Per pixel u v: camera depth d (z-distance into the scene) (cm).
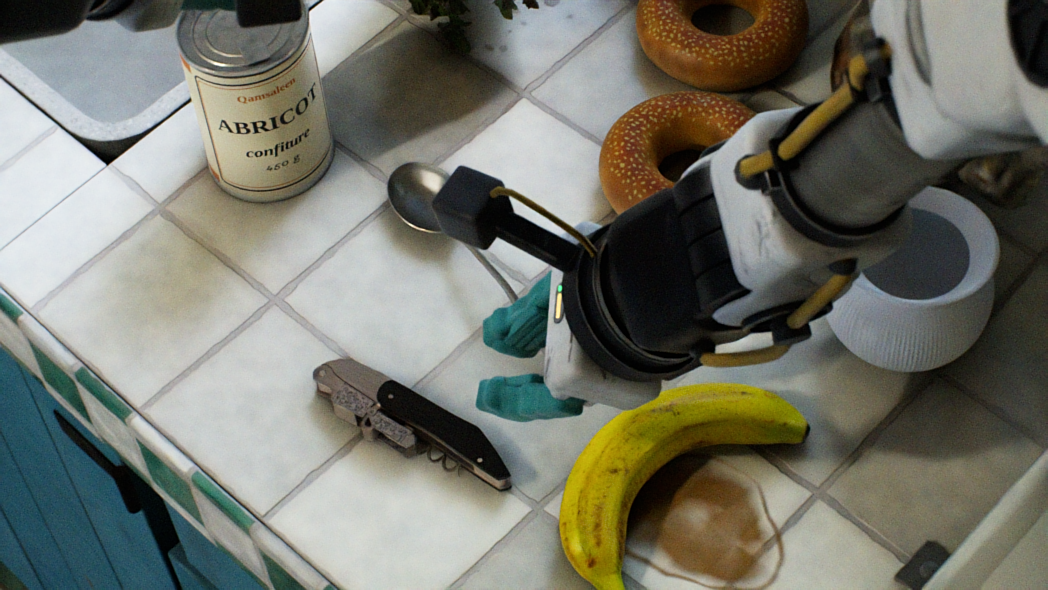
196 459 103.7
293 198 114.0
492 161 114.8
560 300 86.8
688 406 100.5
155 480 109.4
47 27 72.1
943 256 106.1
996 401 103.2
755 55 114.6
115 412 106.1
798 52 116.3
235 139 109.6
